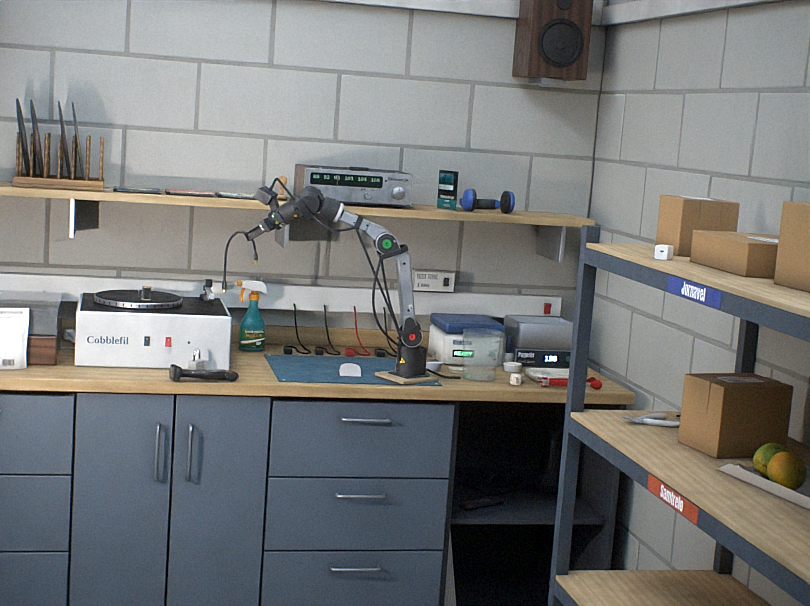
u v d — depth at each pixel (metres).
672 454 2.837
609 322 4.246
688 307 3.671
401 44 4.236
